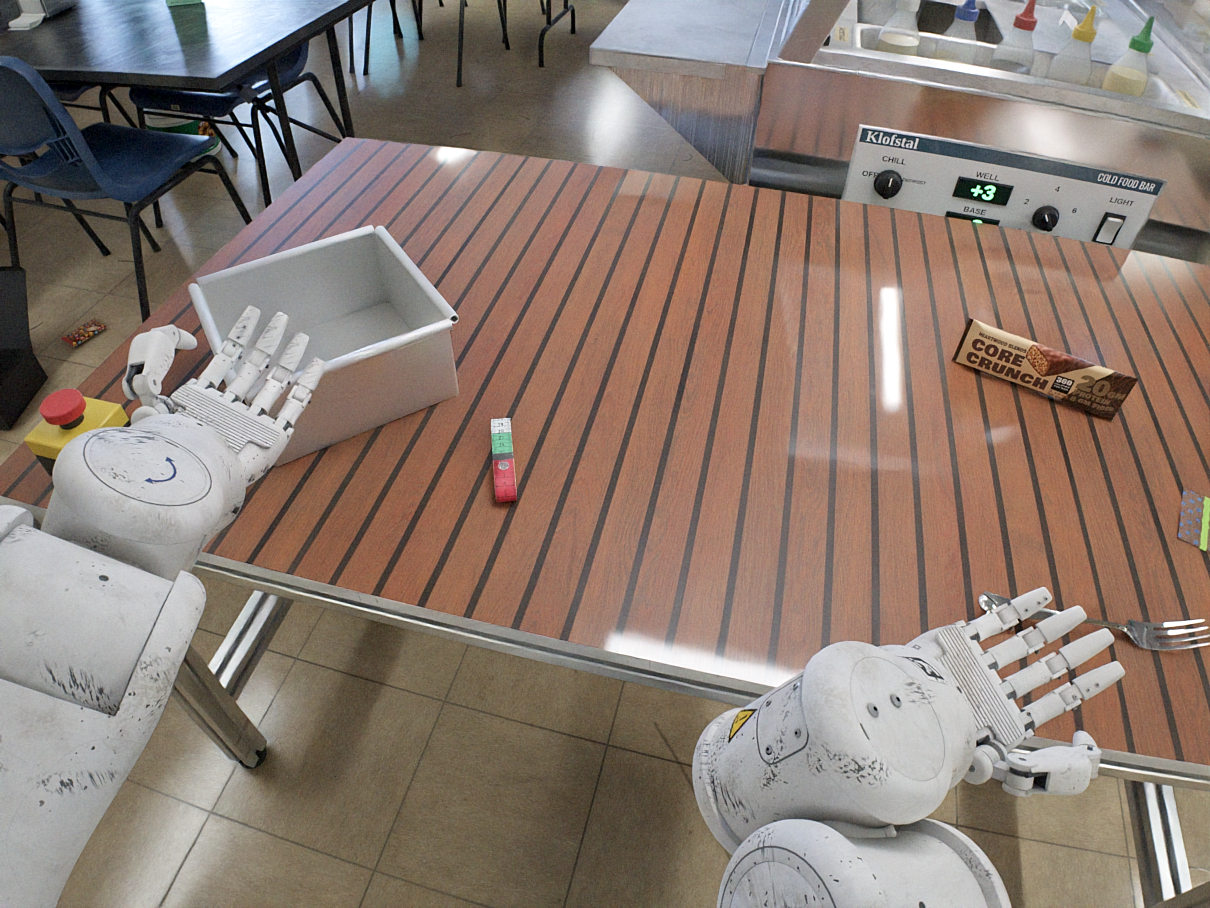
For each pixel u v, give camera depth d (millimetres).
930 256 1021
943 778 289
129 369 437
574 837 1162
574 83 3353
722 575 647
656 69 1157
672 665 589
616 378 823
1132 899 1085
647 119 3084
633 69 1184
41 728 249
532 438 756
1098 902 1085
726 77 1156
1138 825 990
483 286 939
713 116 1206
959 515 699
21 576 266
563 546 665
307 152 2823
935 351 872
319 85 2320
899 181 1135
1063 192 1089
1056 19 1340
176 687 992
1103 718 556
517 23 3976
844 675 297
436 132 2956
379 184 1124
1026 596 463
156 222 2410
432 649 1389
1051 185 1087
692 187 1136
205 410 468
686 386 817
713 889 1111
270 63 1612
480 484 712
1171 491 725
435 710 1305
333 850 1132
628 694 1337
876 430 777
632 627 610
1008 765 369
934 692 325
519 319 893
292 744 1250
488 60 3552
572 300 922
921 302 942
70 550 290
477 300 918
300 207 1073
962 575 651
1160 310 954
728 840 318
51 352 1963
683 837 1166
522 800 1201
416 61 3536
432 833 1159
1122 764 577
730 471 732
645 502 702
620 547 666
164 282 2201
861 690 296
